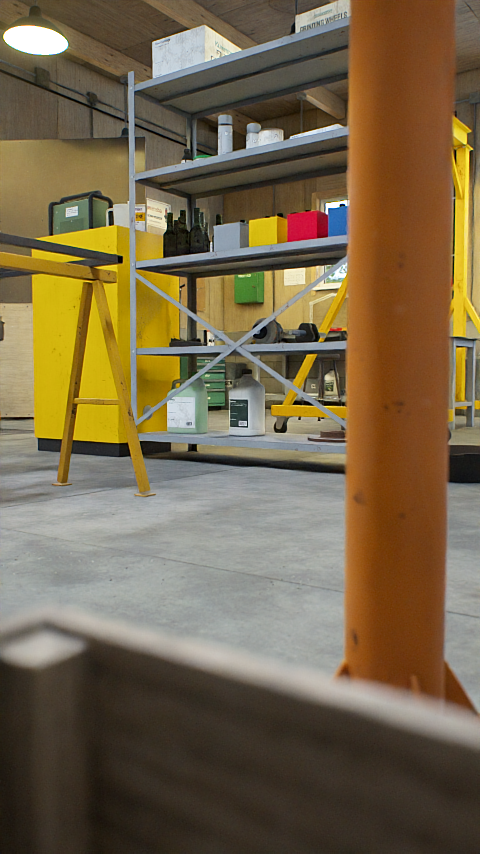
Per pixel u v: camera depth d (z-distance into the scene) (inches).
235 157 120.19
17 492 95.84
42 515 79.63
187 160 137.96
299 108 345.09
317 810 6.81
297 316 355.44
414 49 20.96
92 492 95.99
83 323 96.69
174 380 138.47
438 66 21.18
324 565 58.28
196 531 71.30
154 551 62.98
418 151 21.11
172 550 63.36
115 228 136.34
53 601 48.76
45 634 8.77
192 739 7.65
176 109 143.40
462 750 5.98
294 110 347.40
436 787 6.12
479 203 302.76
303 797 6.89
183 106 142.72
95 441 141.99
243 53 118.37
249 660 7.55
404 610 21.87
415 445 21.58
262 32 269.46
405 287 21.34
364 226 21.82
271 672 7.24
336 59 121.72
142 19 259.84
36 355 150.89
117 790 8.34
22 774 8.06
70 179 253.21
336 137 113.04
